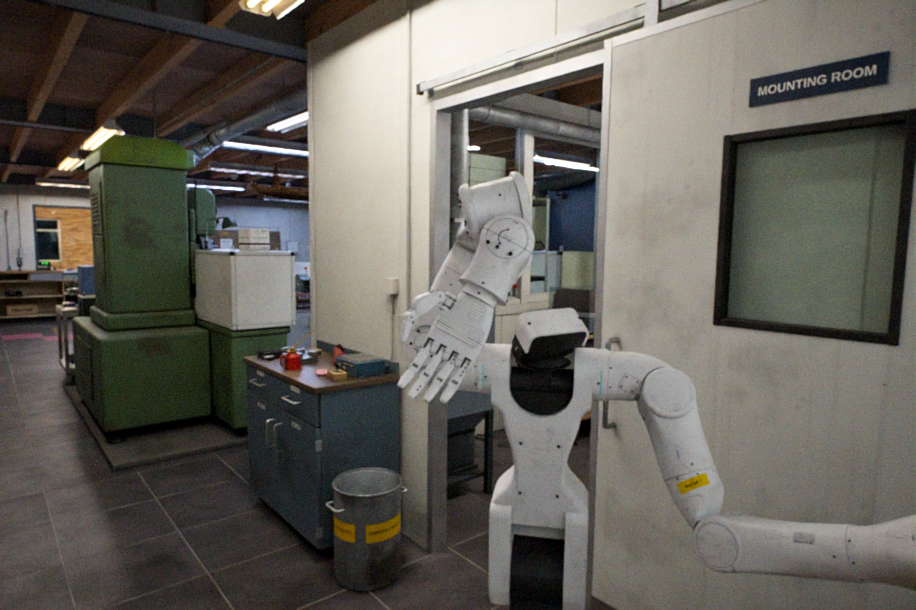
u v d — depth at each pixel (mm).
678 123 1664
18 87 5404
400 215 2881
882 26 1283
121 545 2874
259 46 3538
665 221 1712
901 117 1263
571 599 1169
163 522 3117
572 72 2024
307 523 2787
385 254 3007
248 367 3291
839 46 1348
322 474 2689
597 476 1958
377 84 2975
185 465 3921
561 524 1168
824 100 1378
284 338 4548
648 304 1771
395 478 2709
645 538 1826
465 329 825
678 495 1029
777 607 1527
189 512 3237
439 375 814
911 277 1268
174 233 4794
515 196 840
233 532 3018
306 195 9094
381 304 3064
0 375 6484
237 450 4219
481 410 3438
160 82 5177
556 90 5193
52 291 11440
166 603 2416
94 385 4463
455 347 825
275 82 5131
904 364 1287
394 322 2978
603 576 1962
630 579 1879
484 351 1147
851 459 1376
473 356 823
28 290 11196
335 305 3462
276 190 8773
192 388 4609
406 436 2951
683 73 1644
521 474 1162
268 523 3120
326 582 2581
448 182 2695
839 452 1395
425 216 2722
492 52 2316
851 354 1364
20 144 7401
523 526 1227
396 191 2896
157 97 5711
